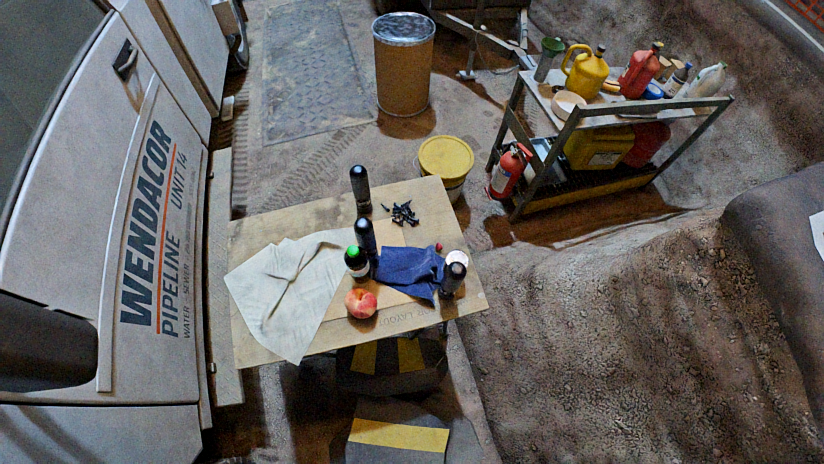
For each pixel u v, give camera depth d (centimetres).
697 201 194.7
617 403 100.6
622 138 163.7
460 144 180.5
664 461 81.5
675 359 78.4
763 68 144.4
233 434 141.2
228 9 182.5
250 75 264.1
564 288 124.2
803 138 131.8
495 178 169.1
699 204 189.9
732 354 61.3
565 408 118.5
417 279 95.4
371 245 90.2
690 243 72.9
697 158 201.6
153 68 108.5
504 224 199.8
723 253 63.6
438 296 97.2
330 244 101.8
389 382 114.6
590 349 111.7
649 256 87.2
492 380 149.4
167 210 108.7
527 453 129.2
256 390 152.3
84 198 66.0
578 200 197.5
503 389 144.3
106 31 76.8
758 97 154.9
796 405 44.1
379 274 96.1
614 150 168.9
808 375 42.3
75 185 63.1
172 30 122.8
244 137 229.0
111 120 80.1
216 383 117.5
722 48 168.9
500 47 211.5
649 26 220.4
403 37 183.0
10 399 34.4
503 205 206.0
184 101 134.3
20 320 23.7
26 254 45.7
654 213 189.7
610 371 104.1
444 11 230.1
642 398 91.6
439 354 132.7
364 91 251.6
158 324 88.3
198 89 154.8
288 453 139.1
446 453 125.7
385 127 234.0
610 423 101.0
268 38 292.0
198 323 114.9
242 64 249.3
